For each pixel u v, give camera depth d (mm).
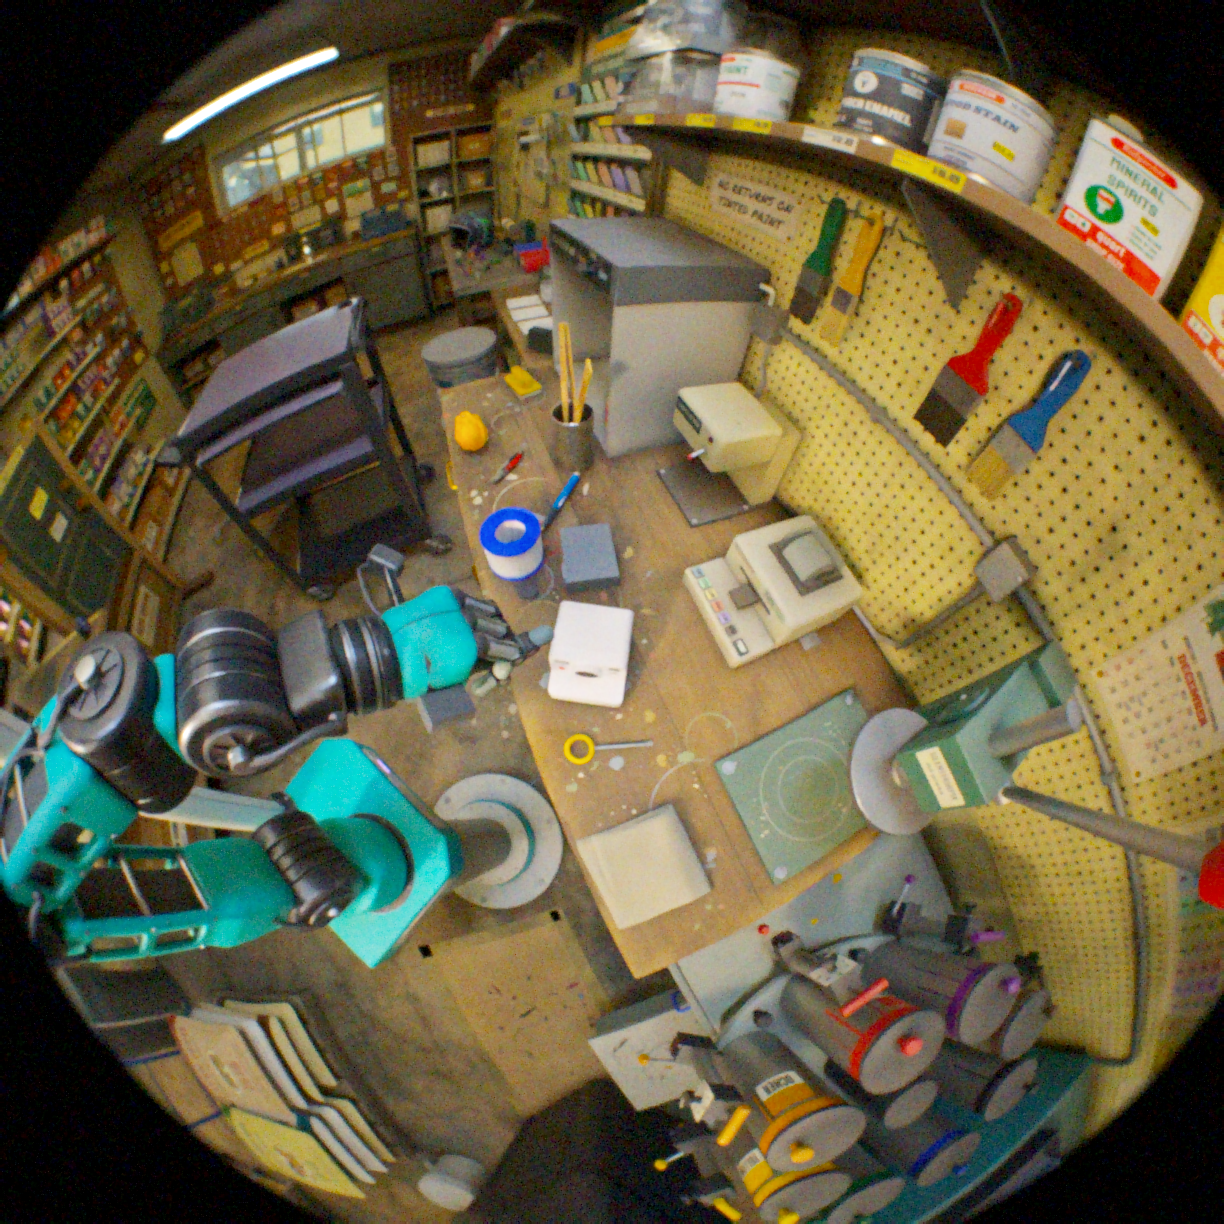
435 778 1315
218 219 1128
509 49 623
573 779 574
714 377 802
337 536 1534
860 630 747
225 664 133
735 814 570
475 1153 483
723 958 558
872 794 361
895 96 132
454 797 1254
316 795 491
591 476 862
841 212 386
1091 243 108
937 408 419
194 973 548
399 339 2740
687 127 350
